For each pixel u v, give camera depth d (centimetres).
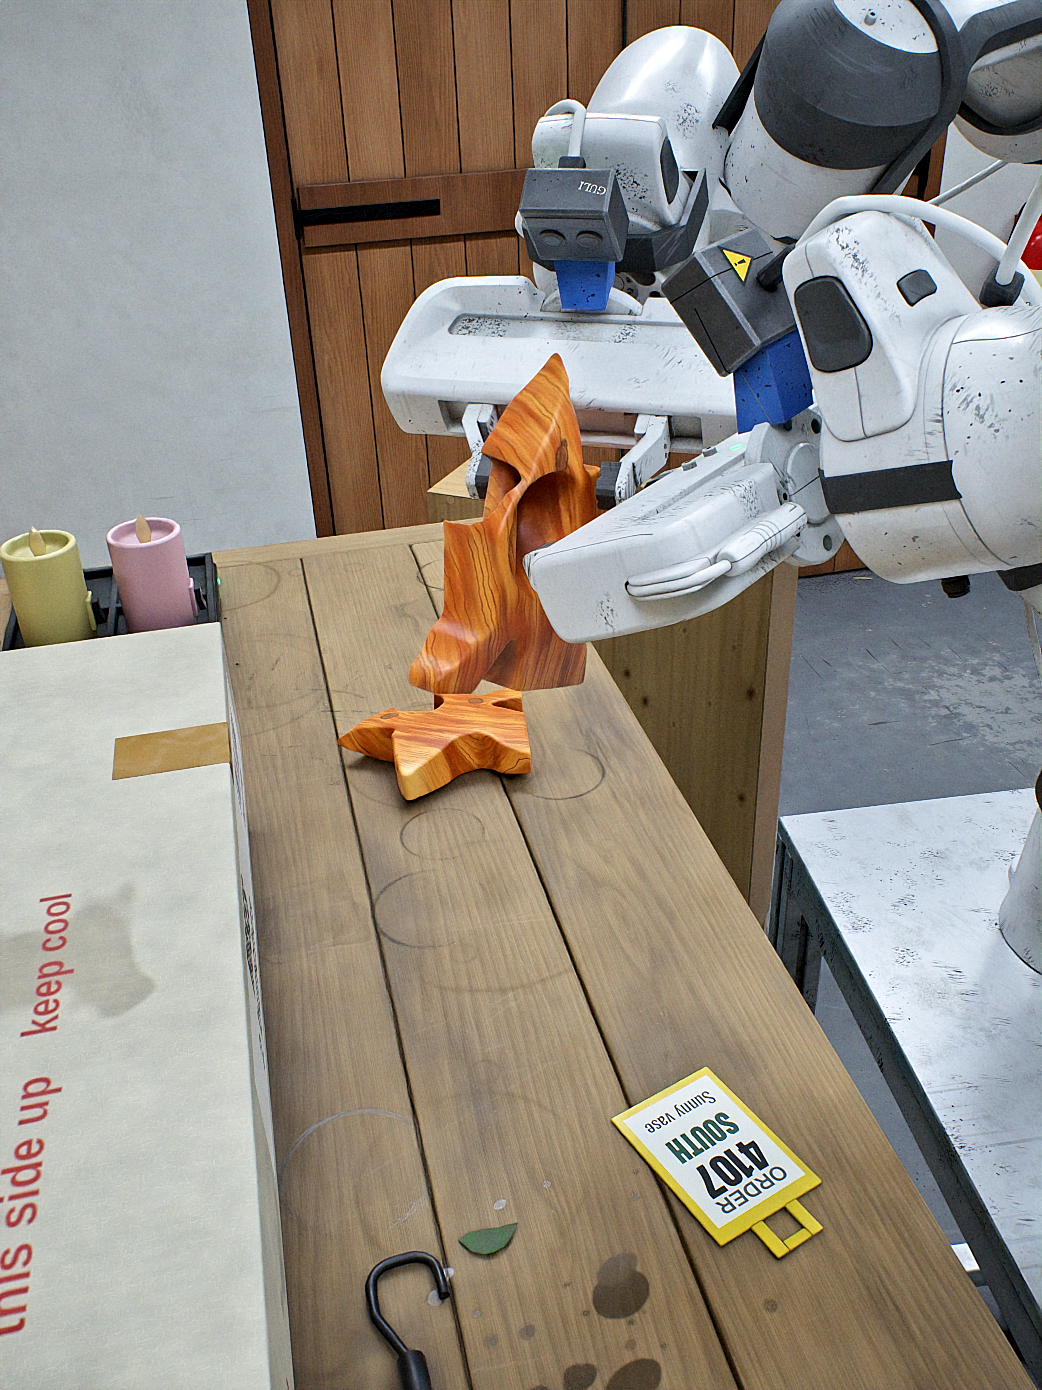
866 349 41.5
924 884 105.4
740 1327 63.1
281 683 119.6
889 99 60.5
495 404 63.1
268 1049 80.1
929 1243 66.7
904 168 64.2
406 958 86.8
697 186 64.8
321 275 268.9
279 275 265.3
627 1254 66.8
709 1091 75.5
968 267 300.0
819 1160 71.4
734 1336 62.7
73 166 246.5
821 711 279.7
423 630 127.6
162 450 278.0
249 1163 52.1
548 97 261.6
